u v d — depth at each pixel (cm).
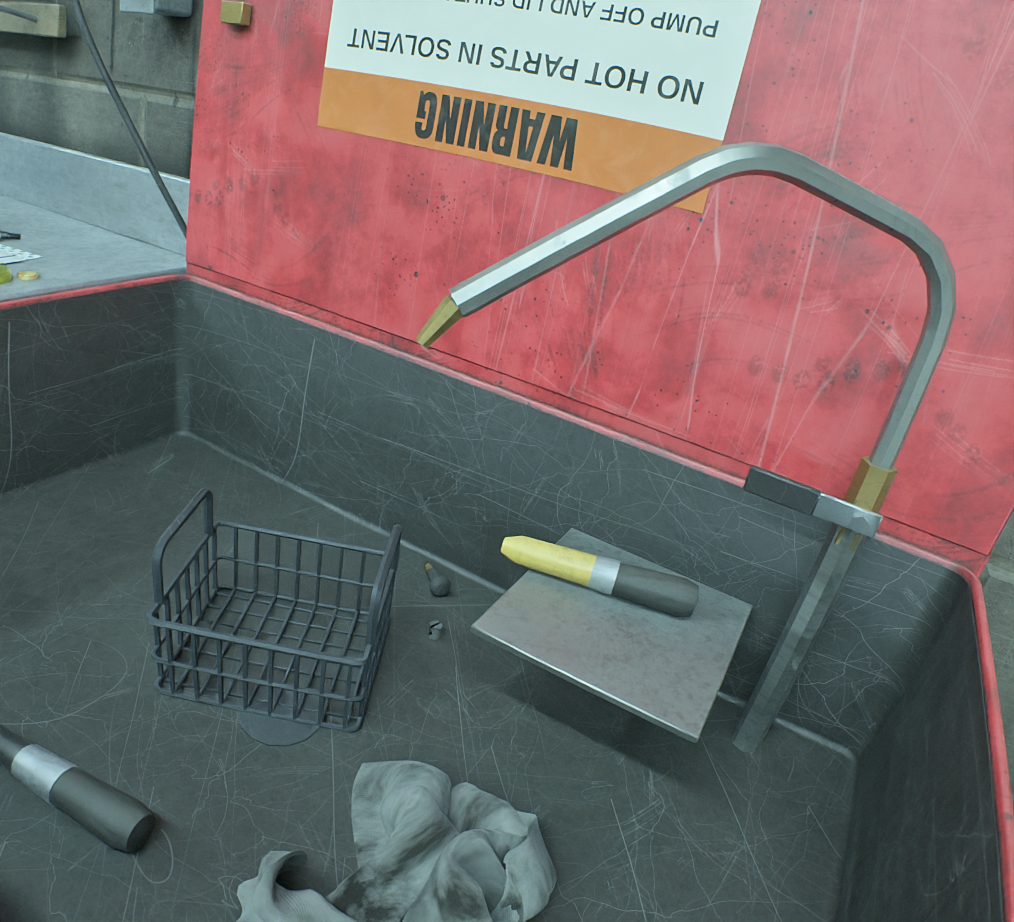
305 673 54.2
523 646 47.1
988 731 33.5
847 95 43.5
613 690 44.8
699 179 33.1
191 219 74.0
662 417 56.0
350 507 74.6
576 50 50.7
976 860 28.0
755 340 51.0
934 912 29.4
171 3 72.3
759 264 49.3
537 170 54.9
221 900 37.4
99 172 85.5
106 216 87.4
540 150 54.3
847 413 49.3
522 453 62.4
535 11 51.2
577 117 52.2
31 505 65.8
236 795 43.7
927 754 40.3
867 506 44.4
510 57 53.1
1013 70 38.7
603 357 56.9
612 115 51.0
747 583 56.2
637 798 49.3
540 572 55.1
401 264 63.2
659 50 48.1
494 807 44.1
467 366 63.2
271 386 74.7
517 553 54.1
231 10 62.6
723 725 57.2
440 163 58.6
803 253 47.7
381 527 73.4
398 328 65.3
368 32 58.1
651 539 59.1
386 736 50.5
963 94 40.4
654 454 56.6
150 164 72.5
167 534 47.7
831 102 44.1
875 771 49.5
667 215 51.3
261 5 62.3
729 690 60.0
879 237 45.1
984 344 43.9
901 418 42.4
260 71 64.4
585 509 61.2
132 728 46.4
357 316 67.1
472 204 58.3
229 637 46.6
